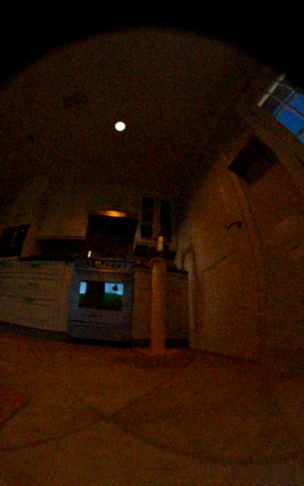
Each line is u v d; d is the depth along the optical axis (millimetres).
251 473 84
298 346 392
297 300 440
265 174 559
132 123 1064
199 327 1515
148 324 1665
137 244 2112
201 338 1454
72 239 1898
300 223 396
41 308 1387
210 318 1331
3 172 1027
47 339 1369
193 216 1720
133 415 316
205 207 1425
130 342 1603
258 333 750
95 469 128
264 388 360
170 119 988
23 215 1439
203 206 1465
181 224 2119
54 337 1449
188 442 207
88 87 447
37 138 858
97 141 1269
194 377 623
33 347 848
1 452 59
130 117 975
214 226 1282
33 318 1346
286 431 125
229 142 807
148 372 718
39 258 1422
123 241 2389
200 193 1509
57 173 1633
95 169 1756
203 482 103
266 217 655
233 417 261
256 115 350
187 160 1593
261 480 60
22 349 703
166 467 147
